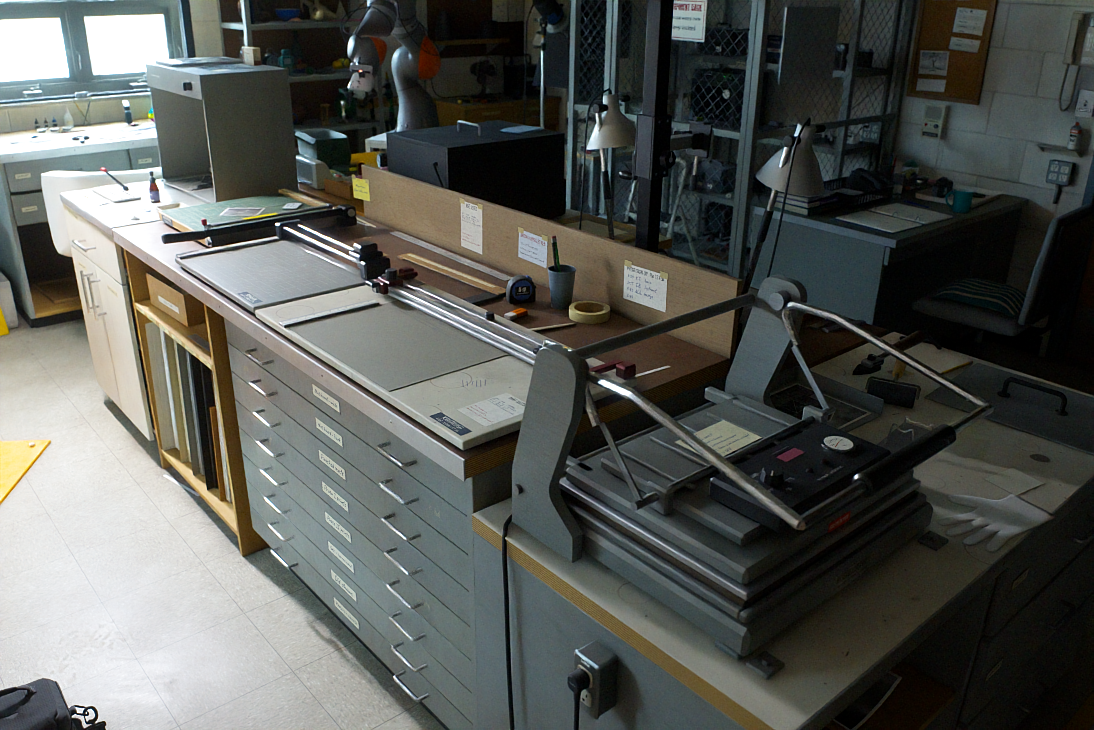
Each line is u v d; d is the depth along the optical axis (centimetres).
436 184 290.9
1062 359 438.4
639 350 205.6
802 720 116.8
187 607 258.3
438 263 260.5
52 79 498.1
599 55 476.4
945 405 204.5
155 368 309.5
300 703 225.1
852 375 219.4
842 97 441.9
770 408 168.1
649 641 131.0
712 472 145.3
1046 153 417.1
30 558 277.7
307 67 540.1
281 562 253.1
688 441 122.3
